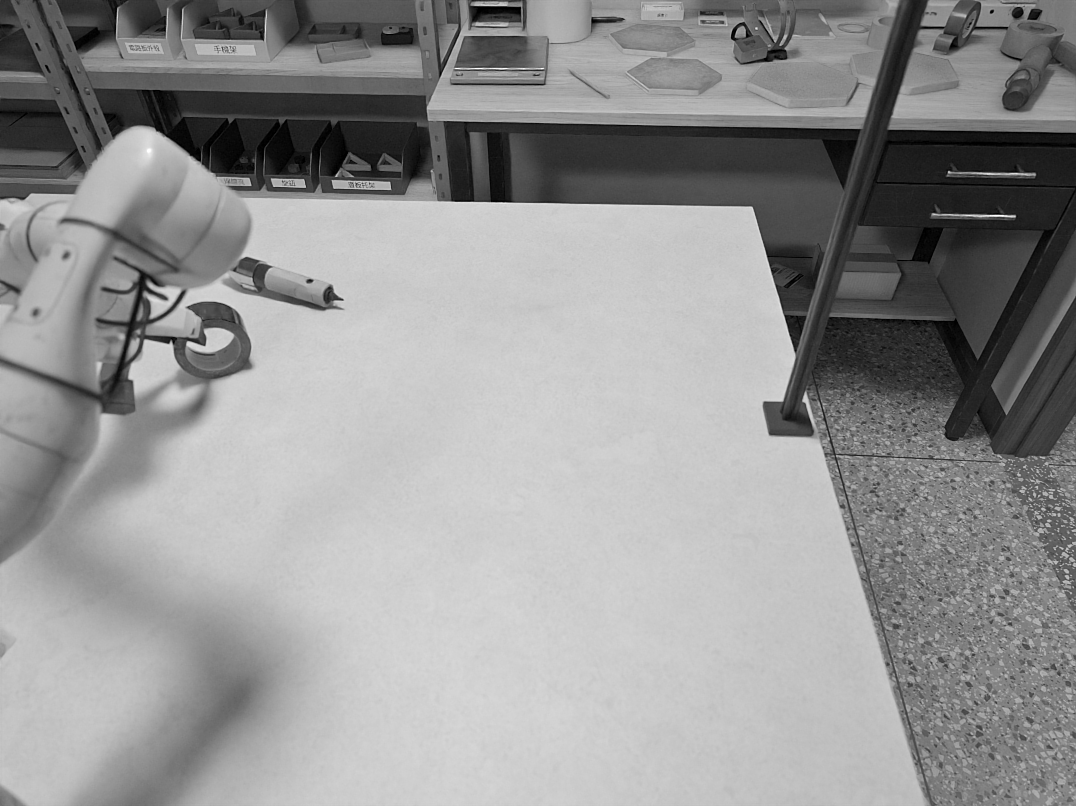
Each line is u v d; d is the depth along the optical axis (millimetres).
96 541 950
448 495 995
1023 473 2005
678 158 2251
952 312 2146
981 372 1923
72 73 1852
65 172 2062
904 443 2088
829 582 893
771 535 943
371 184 2043
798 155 2217
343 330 1251
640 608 871
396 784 737
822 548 928
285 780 741
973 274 2228
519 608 873
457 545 938
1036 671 1611
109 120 2237
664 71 1631
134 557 932
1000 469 2016
